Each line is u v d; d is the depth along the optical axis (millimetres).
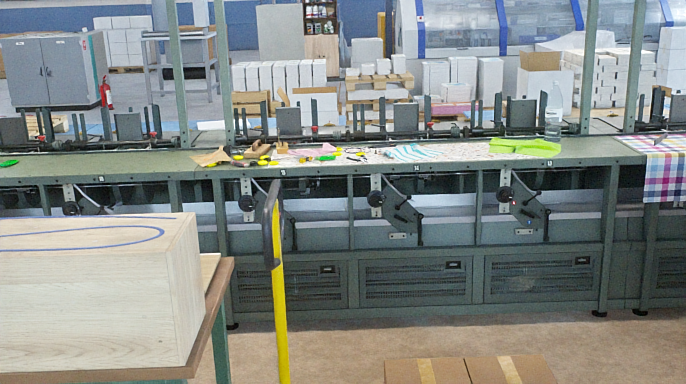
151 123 6323
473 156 3420
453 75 8733
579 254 3534
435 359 2516
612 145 3547
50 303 1581
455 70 8712
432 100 8555
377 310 3613
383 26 13459
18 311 1586
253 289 3689
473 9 9334
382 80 7990
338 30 12358
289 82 8322
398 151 3500
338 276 3556
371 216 3644
